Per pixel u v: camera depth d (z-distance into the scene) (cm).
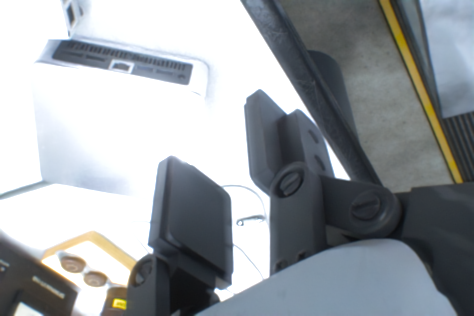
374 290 7.8
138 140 39.0
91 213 53.5
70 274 59.0
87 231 55.6
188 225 15.2
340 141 44.3
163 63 38.1
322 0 119.1
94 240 54.9
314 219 10.7
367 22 122.3
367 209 10.2
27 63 40.4
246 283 61.2
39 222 55.2
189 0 35.7
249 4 35.7
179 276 14.1
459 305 8.2
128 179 42.3
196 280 14.4
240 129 43.9
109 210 53.0
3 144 47.1
